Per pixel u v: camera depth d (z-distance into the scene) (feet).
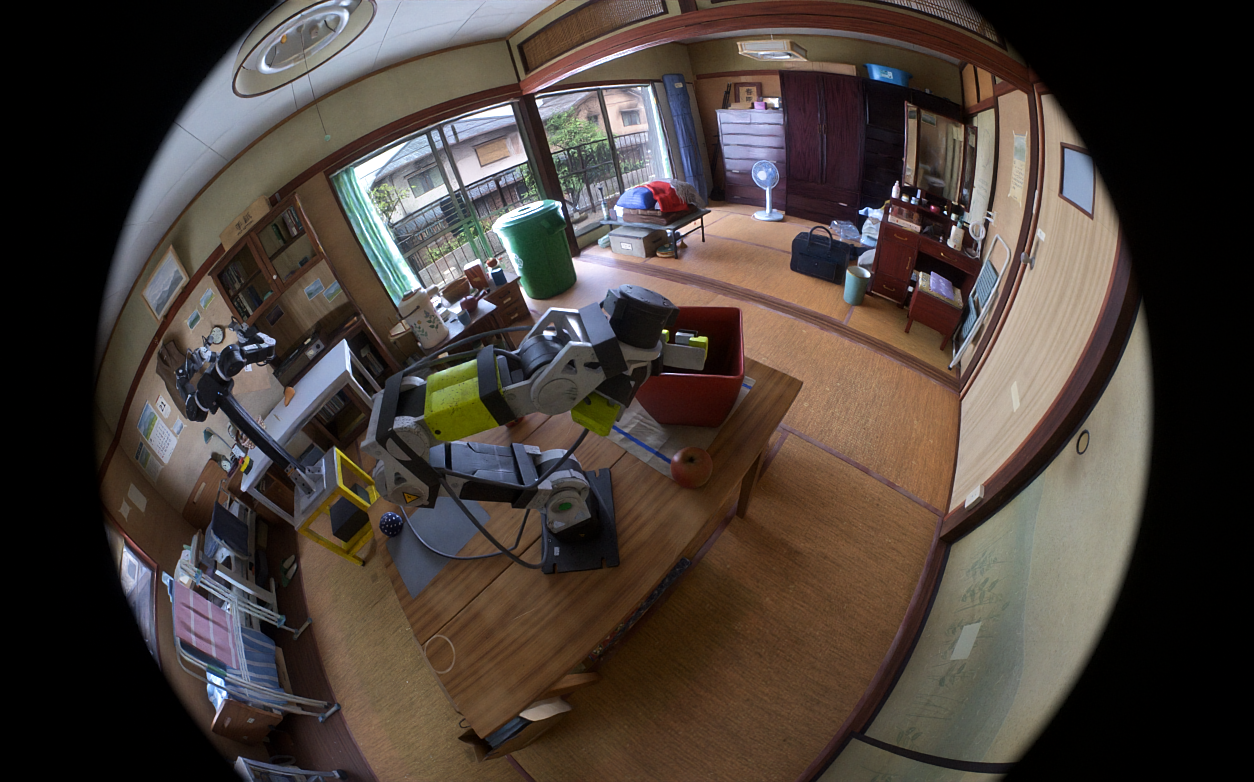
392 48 2.558
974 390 3.293
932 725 0.779
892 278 5.420
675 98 8.812
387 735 2.089
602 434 1.097
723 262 8.177
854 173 7.261
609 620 1.349
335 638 3.124
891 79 3.760
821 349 5.347
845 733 1.652
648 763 1.995
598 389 1.022
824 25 1.669
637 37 3.453
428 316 4.829
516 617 1.413
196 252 1.883
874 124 5.427
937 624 1.811
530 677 1.188
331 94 2.695
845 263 6.120
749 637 2.790
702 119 10.900
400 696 2.588
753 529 3.615
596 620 1.358
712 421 1.874
